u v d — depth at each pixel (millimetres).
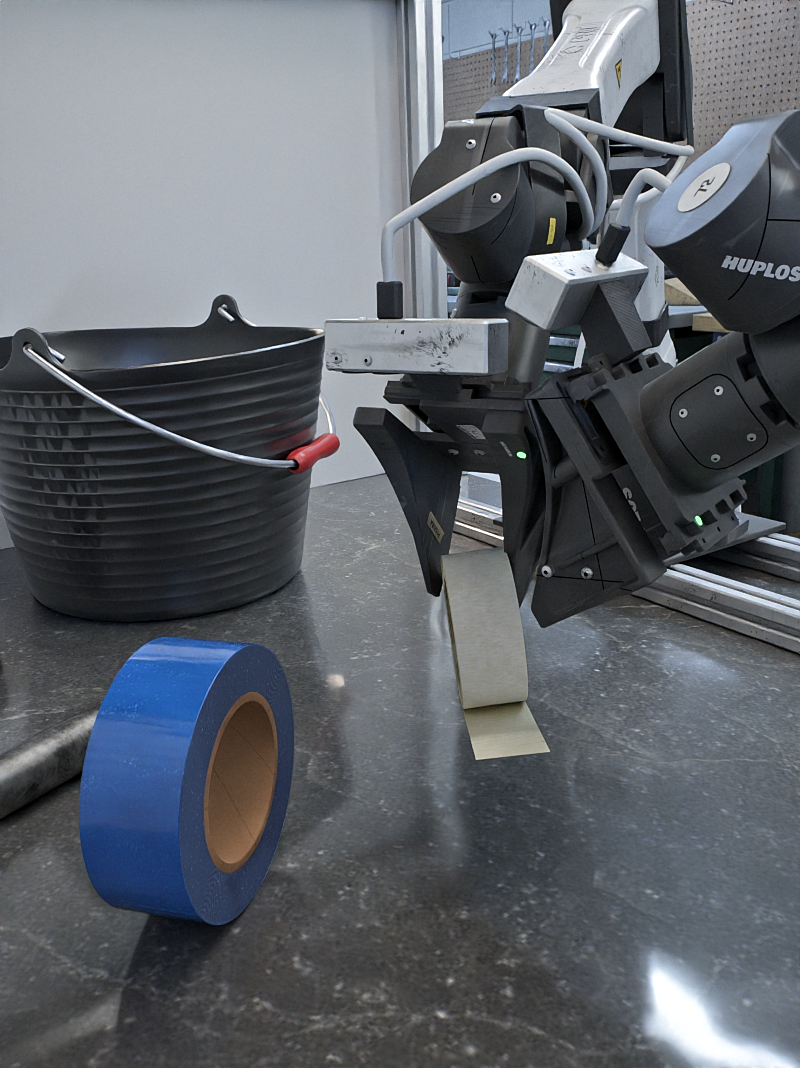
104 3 1029
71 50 1021
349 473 1326
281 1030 424
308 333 992
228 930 486
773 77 3148
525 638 810
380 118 1238
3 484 848
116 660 797
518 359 545
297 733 672
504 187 491
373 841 551
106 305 1097
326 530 1116
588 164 565
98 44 1034
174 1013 436
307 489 942
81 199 1058
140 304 1118
